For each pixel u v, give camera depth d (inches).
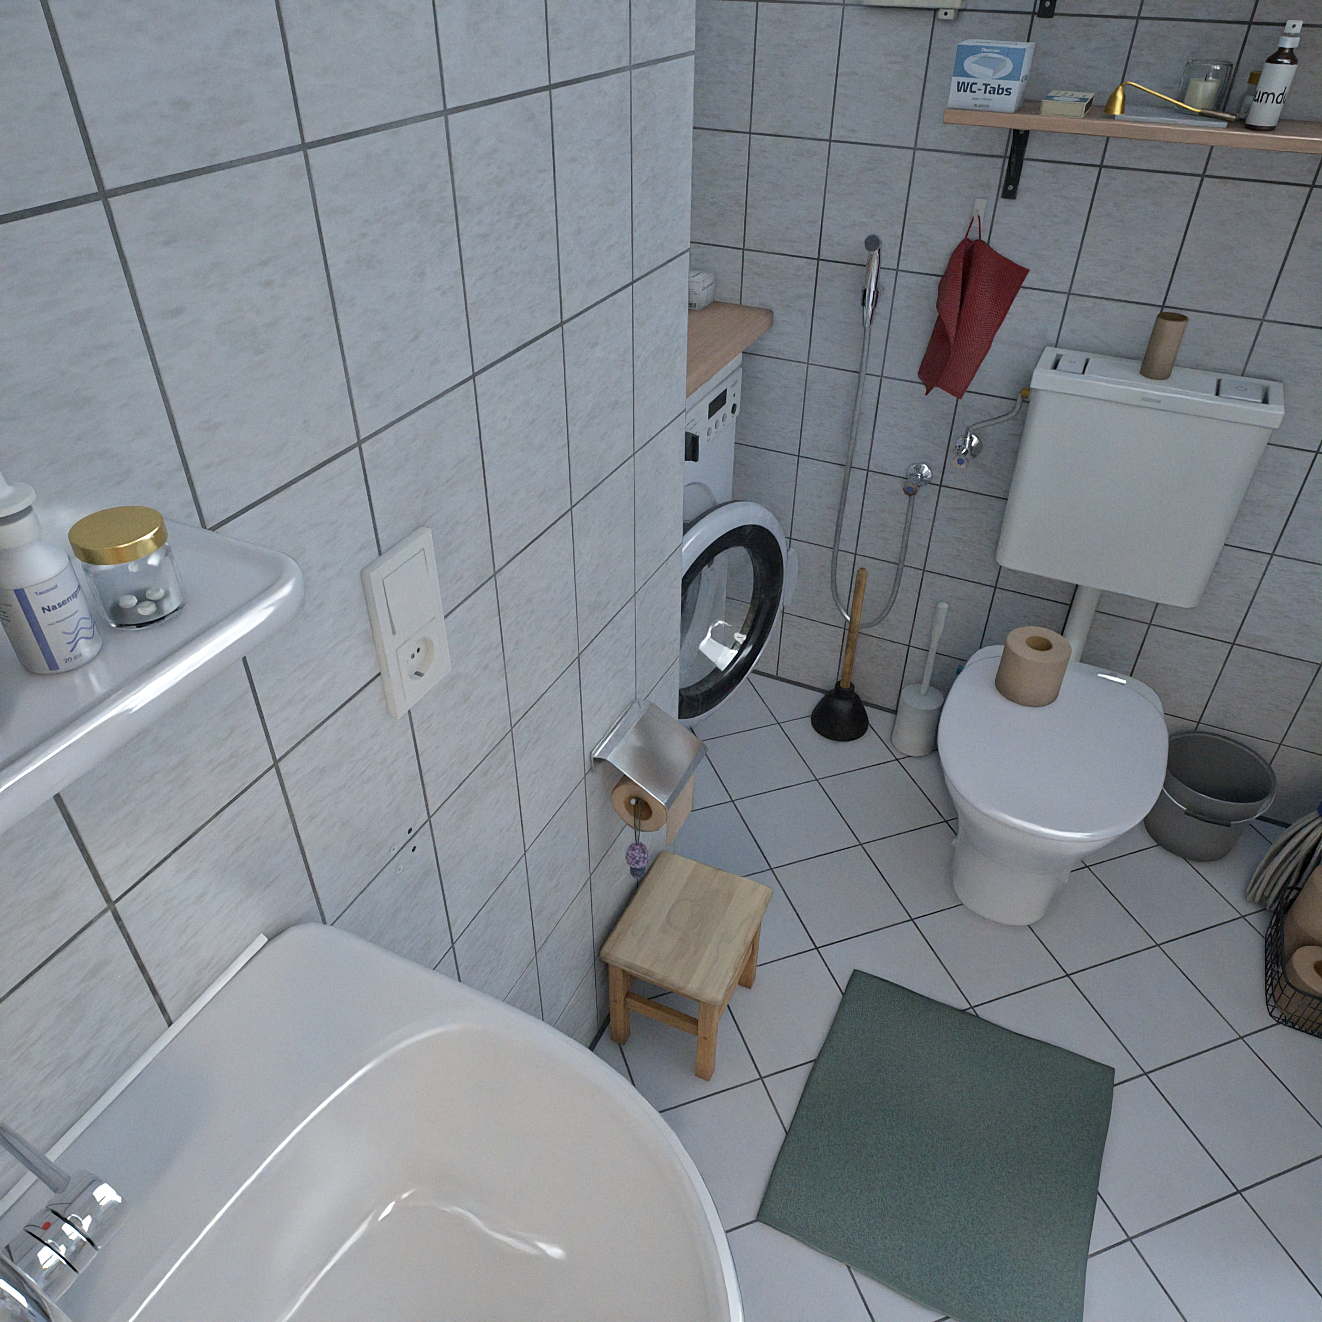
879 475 82.02
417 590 33.73
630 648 53.91
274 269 25.16
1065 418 67.61
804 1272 55.60
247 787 29.44
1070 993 70.16
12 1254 21.18
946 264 70.94
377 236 28.16
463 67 29.50
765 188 73.51
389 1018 29.60
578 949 59.24
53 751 17.08
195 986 29.65
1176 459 65.99
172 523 23.27
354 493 30.20
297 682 30.16
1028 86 63.09
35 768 16.81
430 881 40.83
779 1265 55.87
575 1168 29.14
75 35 19.27
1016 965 71.97
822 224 73.18
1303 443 67.31
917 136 67.36
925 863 79.61
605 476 45.49
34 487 20.97
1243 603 74.85
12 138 18.75
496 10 30.16
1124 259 65.99
